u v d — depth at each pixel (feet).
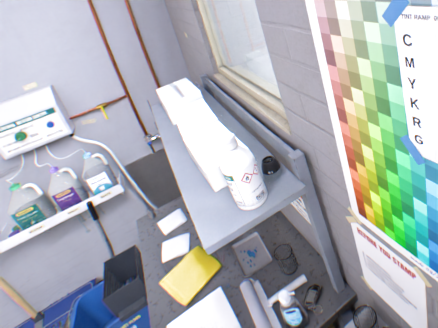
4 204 4.826
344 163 1.896
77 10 5.141
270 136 2.680
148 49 6.078
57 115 4.879
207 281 3.197
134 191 6.262
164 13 6.166
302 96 2.042
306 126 2.179
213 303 2.921
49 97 4.817
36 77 4.882
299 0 1.625
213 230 1.923
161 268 3.435
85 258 5.766
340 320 3.089
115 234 6.097
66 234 5.494
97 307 5.061
